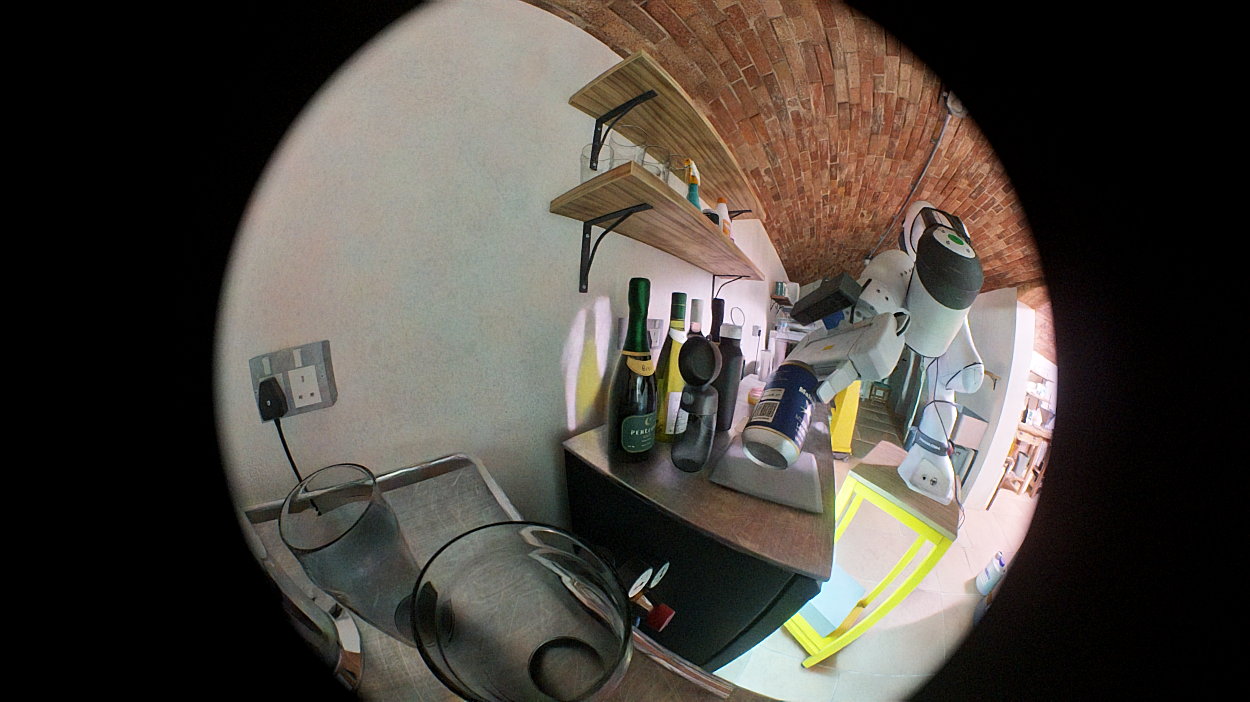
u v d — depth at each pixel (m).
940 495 0.242
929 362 0.351
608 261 0.547
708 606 0.287
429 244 0.256
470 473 0.307
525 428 0.469
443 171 0.225
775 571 0.211
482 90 0.190
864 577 0.632
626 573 0.233
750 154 0.881
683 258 0.764
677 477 0.386
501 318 0.387
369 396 0.225
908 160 0.445
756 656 0.460
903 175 0.588
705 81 0.456
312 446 0.137
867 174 0.800
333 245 0.130
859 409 3.133
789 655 0.416
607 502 0.406
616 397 0.398
